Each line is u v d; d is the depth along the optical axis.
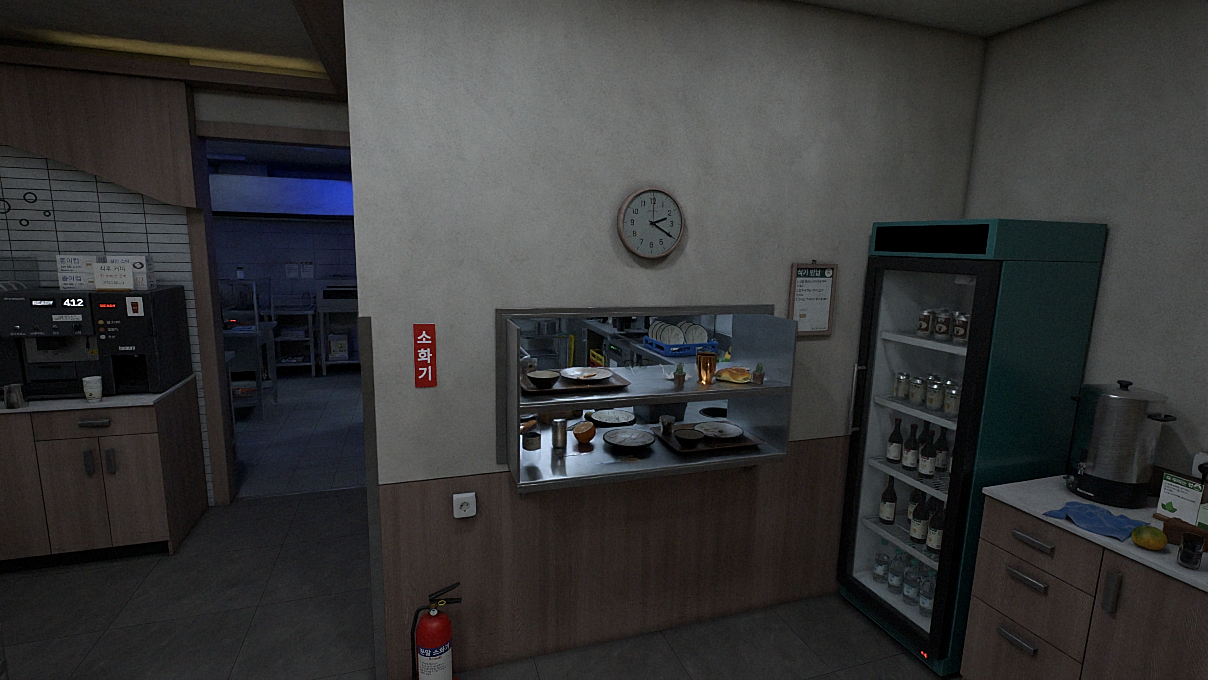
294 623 2.664
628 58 2.185
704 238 2.415
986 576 2.188
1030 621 2.036
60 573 3.005
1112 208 2.257
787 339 2.411
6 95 3.015
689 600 2.705
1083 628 1.874
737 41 2.316
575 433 2.481
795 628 2.715
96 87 3.129
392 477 2.160
